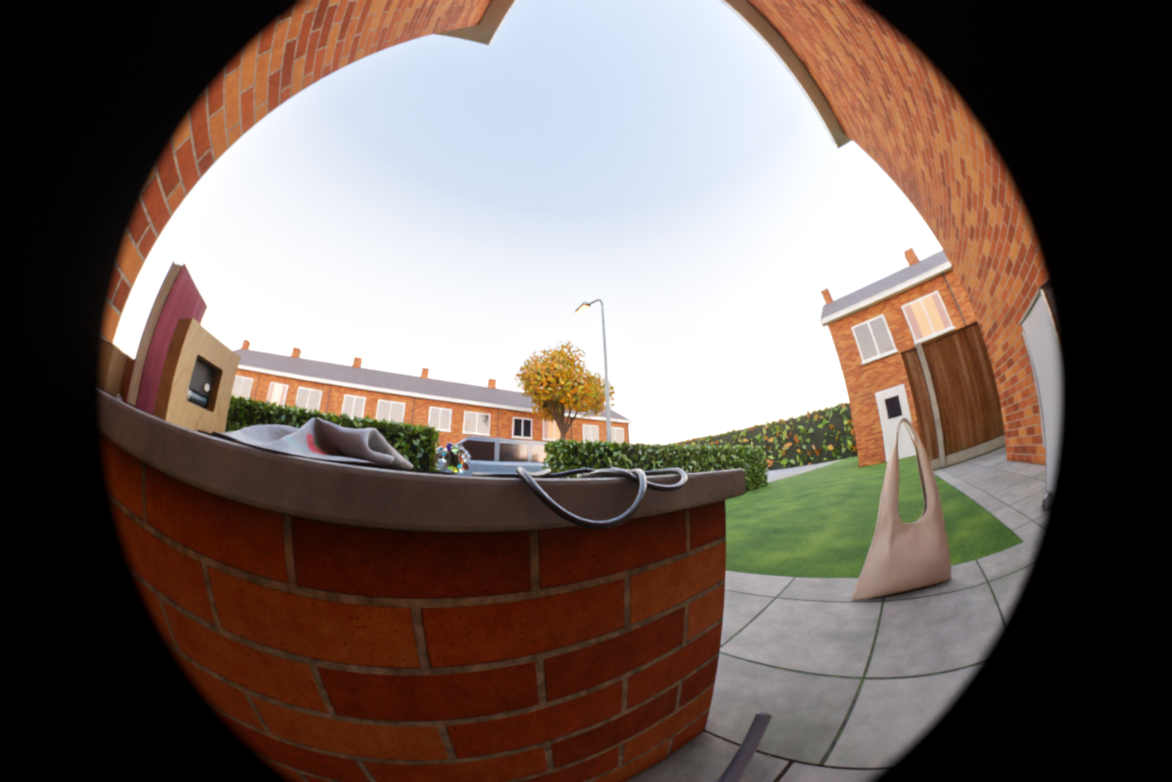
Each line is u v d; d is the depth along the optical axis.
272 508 0.115
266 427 0.216
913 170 0.828
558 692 0.201
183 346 0.094
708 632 0.328
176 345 0.086
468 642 0.183
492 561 0.221
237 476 0.101
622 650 0.253
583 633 0.239
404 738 0.101
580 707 0.203
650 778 0.165
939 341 1.839
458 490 0.198
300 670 0.084
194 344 0.113
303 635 0.104
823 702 0.199
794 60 1.108
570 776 0.147
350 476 0.157
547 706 0.188
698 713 0.272
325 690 0.088
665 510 0.301
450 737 0.126
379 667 0.132
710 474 0.360
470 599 0.199
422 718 0.125
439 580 0.192
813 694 0.240
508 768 0.128
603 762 0.174
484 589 0.209
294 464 0.134
